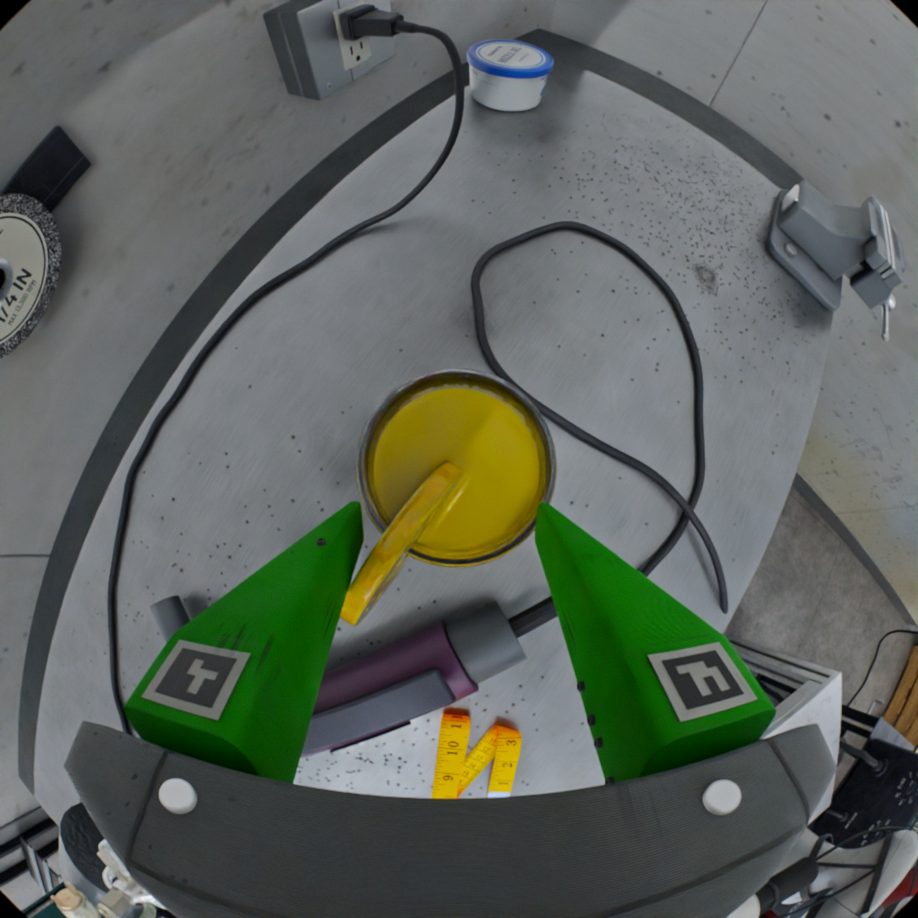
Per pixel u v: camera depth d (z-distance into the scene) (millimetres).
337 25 196
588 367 340
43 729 263
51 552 304
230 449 325
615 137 388
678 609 80
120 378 316
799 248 358
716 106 432
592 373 339
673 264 359
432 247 354
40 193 124
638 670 65
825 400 824
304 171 365
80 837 140
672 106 409
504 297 348
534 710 298
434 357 338
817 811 383
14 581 250
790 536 1215
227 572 310
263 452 325
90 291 229
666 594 87
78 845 128
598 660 80
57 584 299
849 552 1207
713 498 325
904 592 1036
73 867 97
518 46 332
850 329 601
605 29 406
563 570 112
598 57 425
